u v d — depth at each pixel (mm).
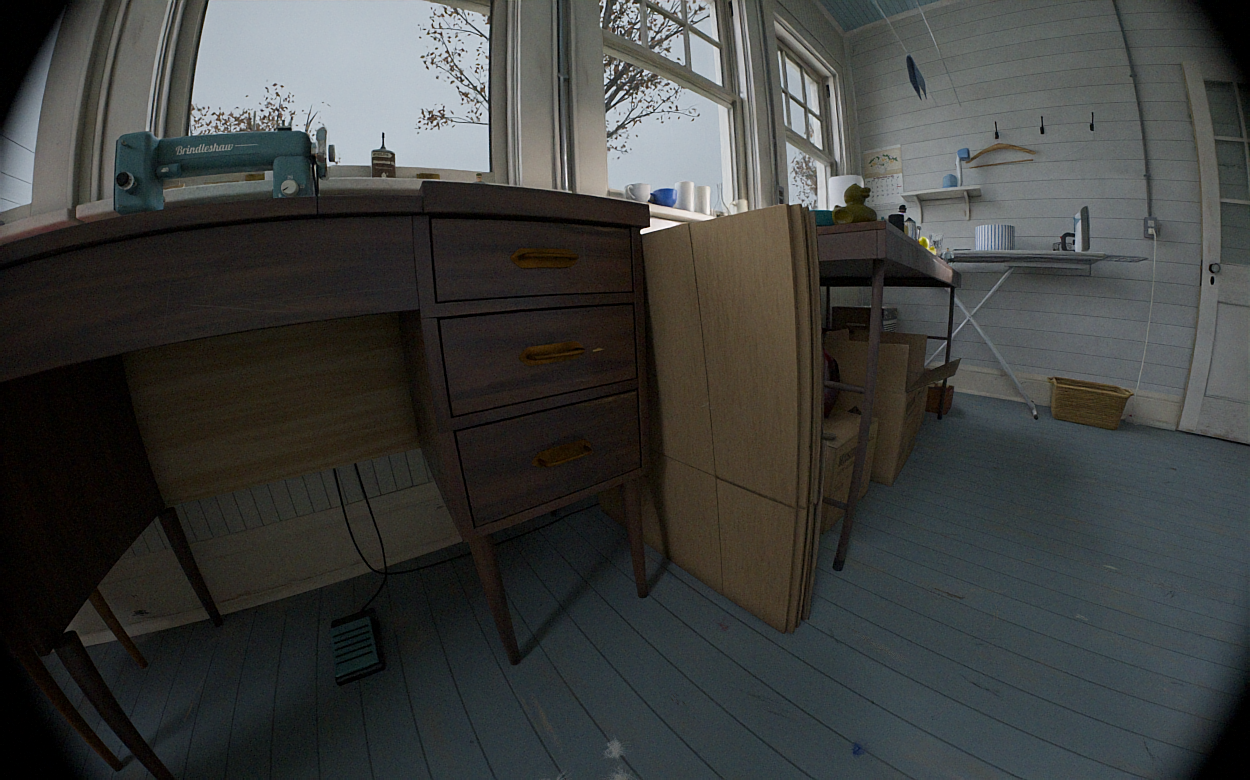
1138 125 890
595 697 498
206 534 539
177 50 352
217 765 251
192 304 235
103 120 268
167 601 457
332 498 727
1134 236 1086
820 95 2077
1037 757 252
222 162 364
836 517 907
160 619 440
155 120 360
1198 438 857
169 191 389
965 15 1408
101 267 166
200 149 333
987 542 719
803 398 445
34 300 118
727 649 578
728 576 672
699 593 724
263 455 585
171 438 458
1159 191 908
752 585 622
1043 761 242
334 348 658
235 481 549
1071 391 1323
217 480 524
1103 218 1205
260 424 577
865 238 566
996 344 1850
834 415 1048
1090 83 1019
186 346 466
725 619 648
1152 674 248
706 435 600
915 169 2012
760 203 1562
